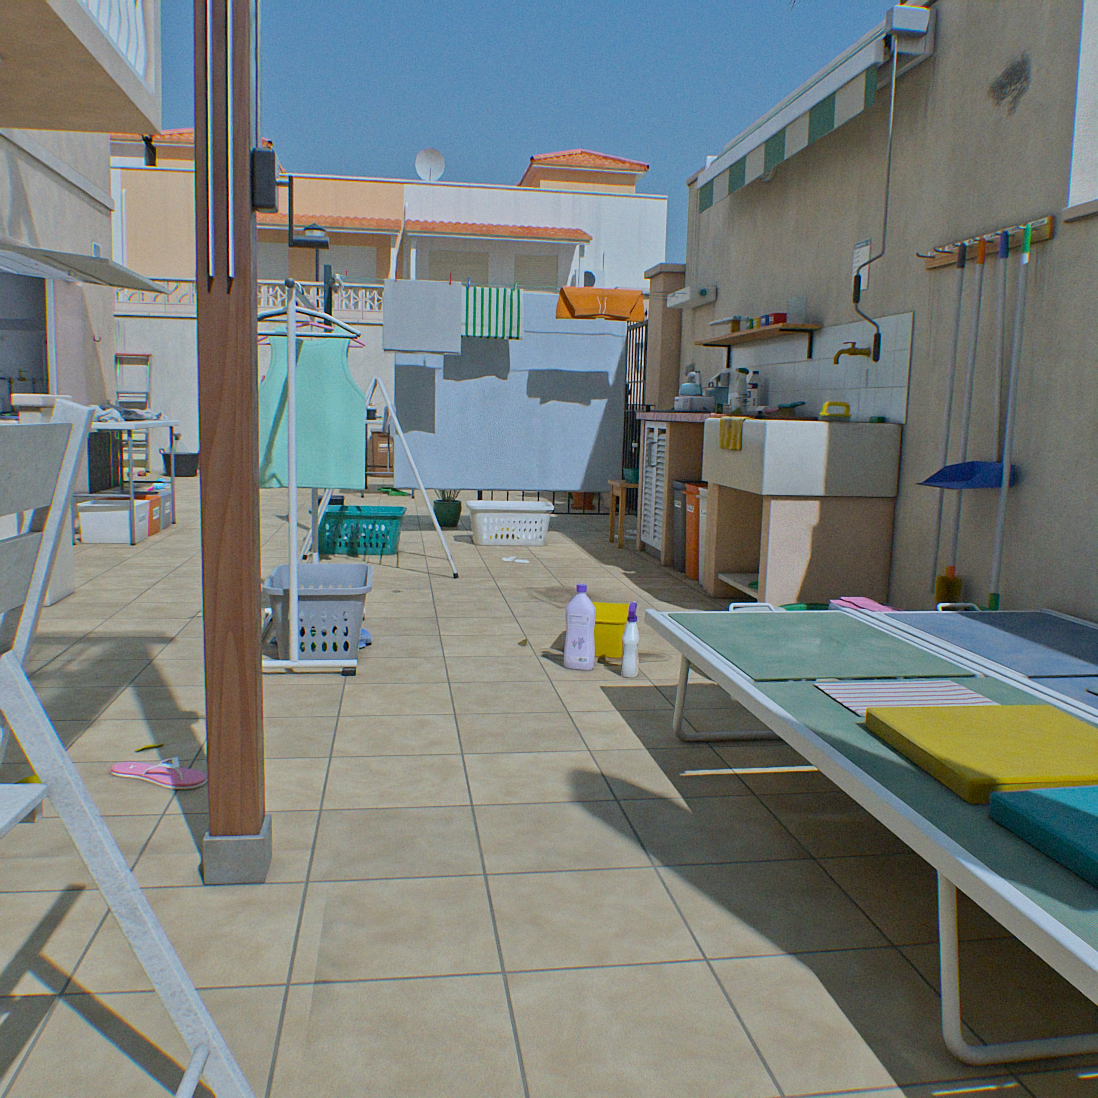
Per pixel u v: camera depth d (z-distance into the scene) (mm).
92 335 9061
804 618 2825
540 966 1539
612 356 6769
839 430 3947
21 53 4971
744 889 1809
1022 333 3217
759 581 4088
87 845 1046
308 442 3684
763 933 1654
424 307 6145
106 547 5788
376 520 5723
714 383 6395
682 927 1668
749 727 2760
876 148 4211
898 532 4029
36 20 4528
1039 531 3130
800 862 1925
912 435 3920
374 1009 1414
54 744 1031
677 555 5494
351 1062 1295
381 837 1989
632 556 6004
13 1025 1342
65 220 8264
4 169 6942
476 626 3954
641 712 2875
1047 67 3075
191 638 3617
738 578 4536
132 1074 1254
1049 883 1230
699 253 6718
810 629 2680
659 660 3488
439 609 4268
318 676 3160
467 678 3188
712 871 1878
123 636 3615
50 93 5632
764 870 1887
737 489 4638
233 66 1584
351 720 2727
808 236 4923
